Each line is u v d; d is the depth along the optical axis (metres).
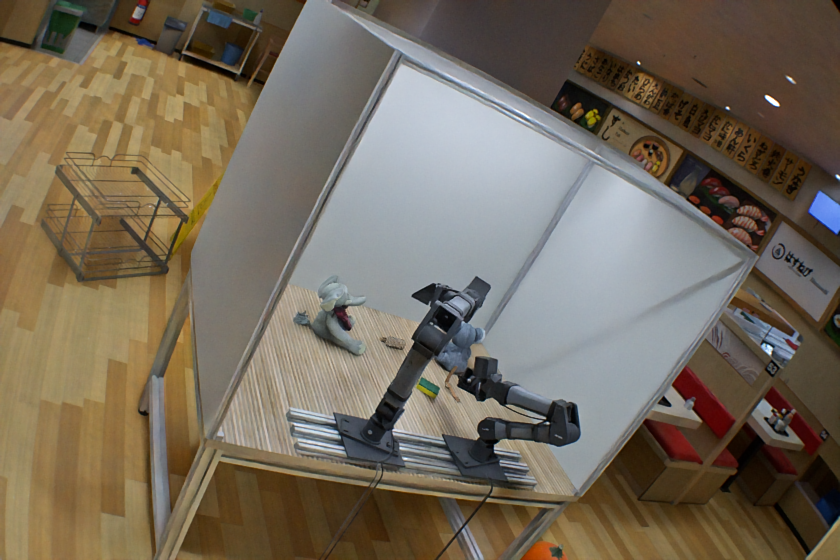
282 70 2.015
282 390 1.985
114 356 2.869
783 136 5.682
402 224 2.621
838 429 4.780
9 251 3.040
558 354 2.600
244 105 7.789
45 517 1.915
